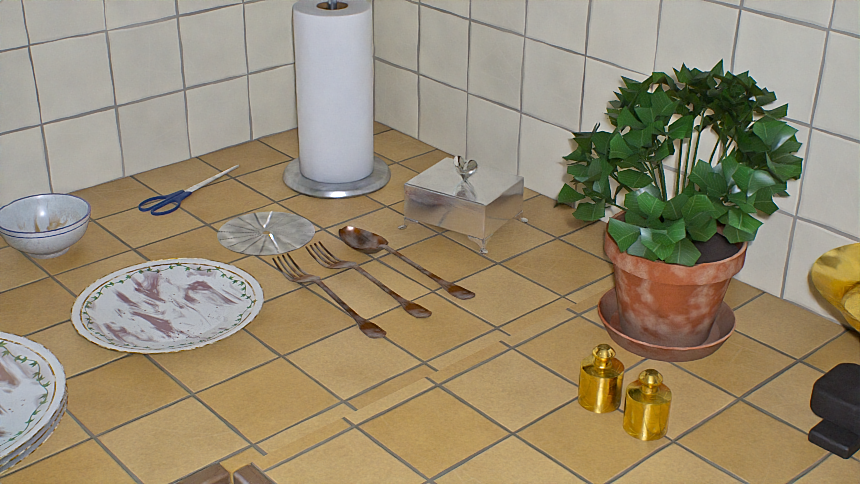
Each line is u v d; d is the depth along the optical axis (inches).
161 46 58.74
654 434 39.92
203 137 62.46
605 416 41.35
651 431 39.85
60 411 39.36
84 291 47.71
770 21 45.56
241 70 62.60
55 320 46.94
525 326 46.93
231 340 45.70
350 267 50.31
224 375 43.45
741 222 39.76
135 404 41.70
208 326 46.12
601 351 40.92
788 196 47.35
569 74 54.71
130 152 59.71
